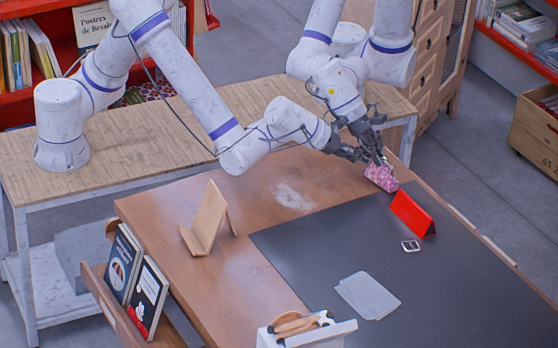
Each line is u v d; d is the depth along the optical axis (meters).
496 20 5.164
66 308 4.105
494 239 4.701
